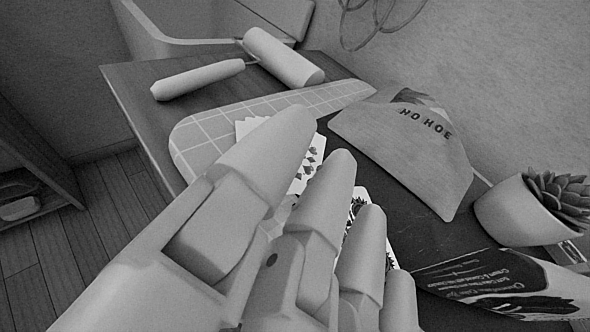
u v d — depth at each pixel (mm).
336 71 467
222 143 175
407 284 55
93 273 612
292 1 503
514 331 147
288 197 162
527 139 322
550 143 303
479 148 381
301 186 168
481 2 291
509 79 308
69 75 585
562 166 302
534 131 311
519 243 194
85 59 587
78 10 500
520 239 190
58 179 594
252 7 605
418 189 210
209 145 169
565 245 238
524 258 99
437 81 385
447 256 175
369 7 408
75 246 637
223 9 694
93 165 830
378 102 280
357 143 228
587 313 109
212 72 242
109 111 756
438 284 129
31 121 590
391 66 434
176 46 341
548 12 248
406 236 174
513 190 193
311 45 550
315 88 300
